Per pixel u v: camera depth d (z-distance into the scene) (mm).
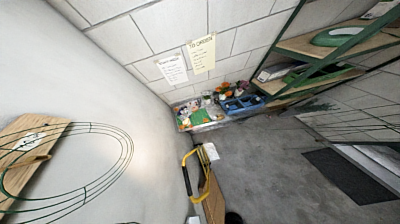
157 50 516
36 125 166
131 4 342
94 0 317
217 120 943
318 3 469
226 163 1330
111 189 240
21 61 193
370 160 1023
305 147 1227
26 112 172
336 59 449
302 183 1044
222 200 1049
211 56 626
